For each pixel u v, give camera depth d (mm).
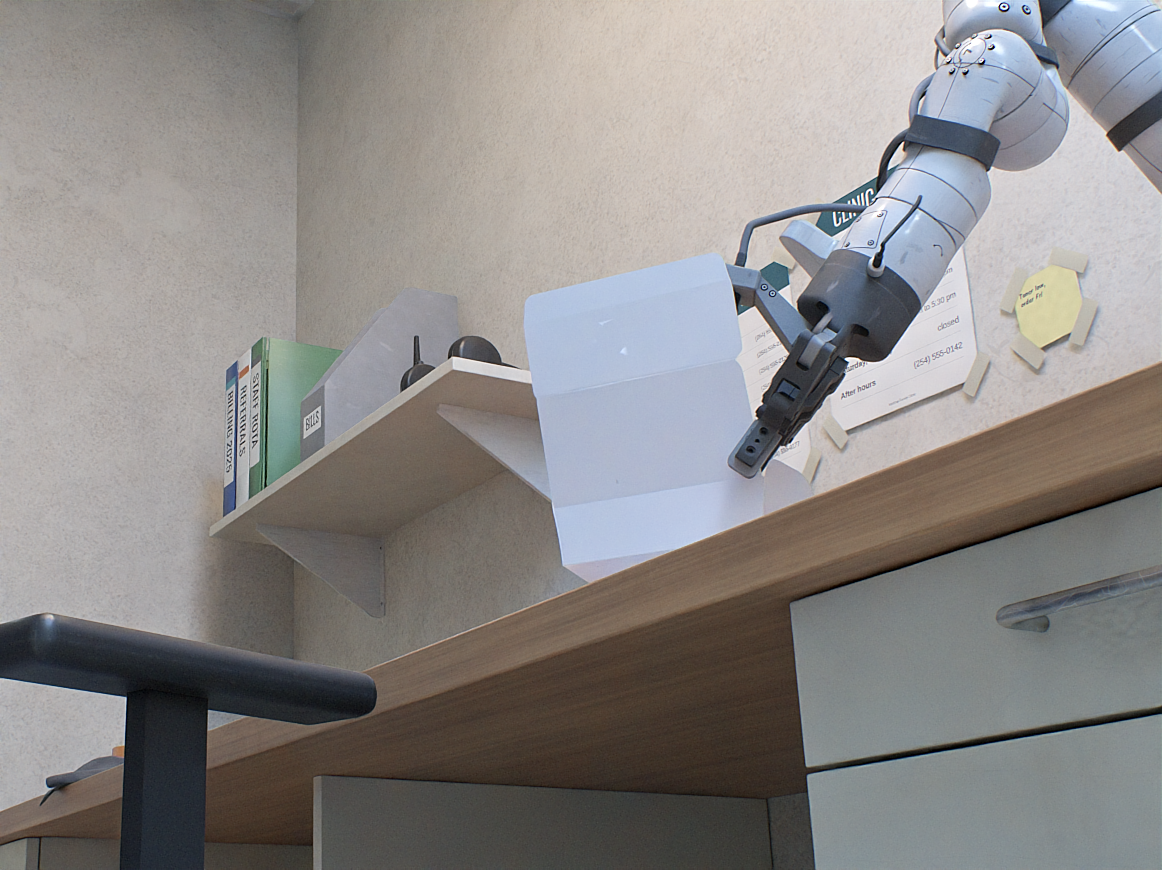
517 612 1016
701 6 2117
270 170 3407
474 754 1402
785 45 1939
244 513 2639
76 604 2912
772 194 1923
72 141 3204
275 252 3349
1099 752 639
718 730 1274
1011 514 676
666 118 2157
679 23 2159
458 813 1591
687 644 939
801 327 1089
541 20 2520
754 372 1903
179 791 750
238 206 3341
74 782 1924
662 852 1690
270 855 2341
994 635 697
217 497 3112
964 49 1093
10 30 3215
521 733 1282
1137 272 1425
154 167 3275
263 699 786
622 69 2277
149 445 3078
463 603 2489
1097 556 653
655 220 2147
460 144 2725
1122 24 1221
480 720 1215
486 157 2629
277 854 2346
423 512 2640
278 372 2700
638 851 1677
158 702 753
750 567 811
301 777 1558
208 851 2299
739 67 2020
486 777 1567
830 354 1027
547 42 2492
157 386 3125
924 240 1064
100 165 3217
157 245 3222
